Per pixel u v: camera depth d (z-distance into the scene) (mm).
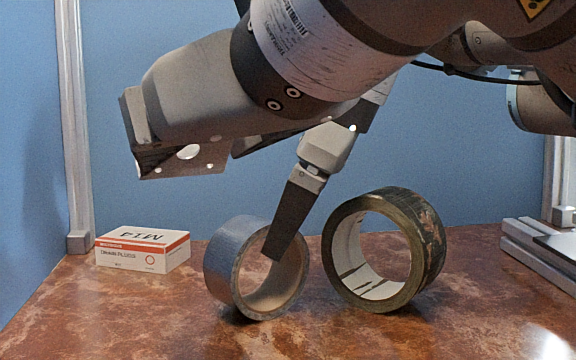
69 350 480
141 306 574
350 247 559
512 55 400
